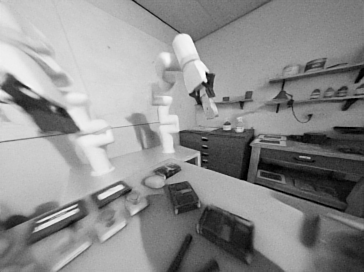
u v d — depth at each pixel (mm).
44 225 272
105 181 604
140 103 1260
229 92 1620
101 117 1013
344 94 965
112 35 963
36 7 671
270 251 211
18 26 174
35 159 780
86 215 307
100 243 240
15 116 686
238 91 1544
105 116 1034
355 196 832
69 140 890
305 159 940
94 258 215
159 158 873
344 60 961
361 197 815
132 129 1254
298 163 978
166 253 217
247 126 1621
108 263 207
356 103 994
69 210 312
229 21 1335
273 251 211
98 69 936
